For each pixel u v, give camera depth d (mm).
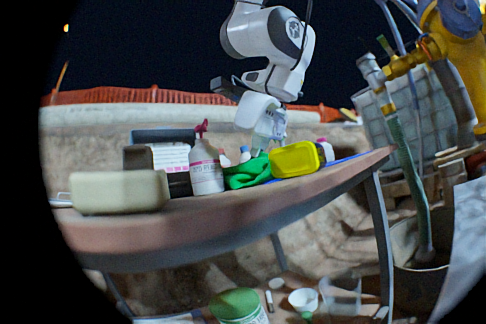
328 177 174
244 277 715
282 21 225
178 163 550
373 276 600
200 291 540
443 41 379
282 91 316
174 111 1393
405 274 307
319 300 354
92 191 58
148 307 279
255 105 250
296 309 313
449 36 325
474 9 165
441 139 1094
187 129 581
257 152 326
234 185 270
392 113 617
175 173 314
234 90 360
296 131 1952
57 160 336
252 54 297
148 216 79
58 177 305
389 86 1490
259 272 770
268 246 964
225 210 97
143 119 1184
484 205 87
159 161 505
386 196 1503
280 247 646
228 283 646
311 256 955
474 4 156
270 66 317
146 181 92
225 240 118
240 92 356
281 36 236
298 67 316
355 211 1532
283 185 165
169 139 571
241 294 324
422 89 1219
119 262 52
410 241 587
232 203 105
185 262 89
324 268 852
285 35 236
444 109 1046
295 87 318
